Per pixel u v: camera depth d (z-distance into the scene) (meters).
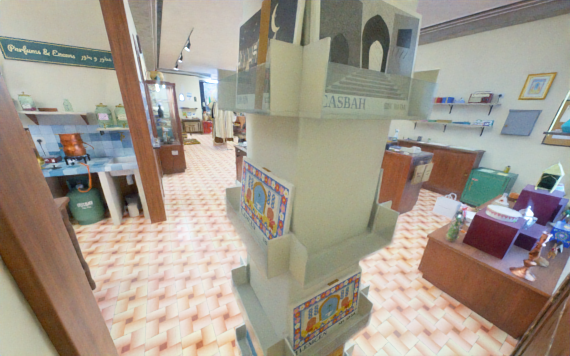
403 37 0.211
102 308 1.469
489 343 1.352
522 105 2.969
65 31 2.107
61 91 2.231
